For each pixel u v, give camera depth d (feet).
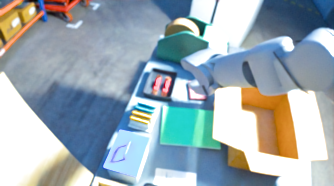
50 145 0.993
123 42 7.855
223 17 7.137
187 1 10.484
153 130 2.645
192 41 3.105
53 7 7.996
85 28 8.222
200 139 2.586
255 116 2.923
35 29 7.985
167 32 3.299
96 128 5.416
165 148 2.502
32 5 7.325
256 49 0.940
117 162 2.015
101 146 5.110
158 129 2.661
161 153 2.457
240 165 2.361
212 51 1.523
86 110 5.746
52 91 6.062
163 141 2.522
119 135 2.201
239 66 1.073
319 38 0.698
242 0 6.417
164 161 2.398
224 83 1.254
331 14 10.923
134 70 6.935
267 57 0.894
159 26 8.783
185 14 9.622
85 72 6.673
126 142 2.157
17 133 0.786
